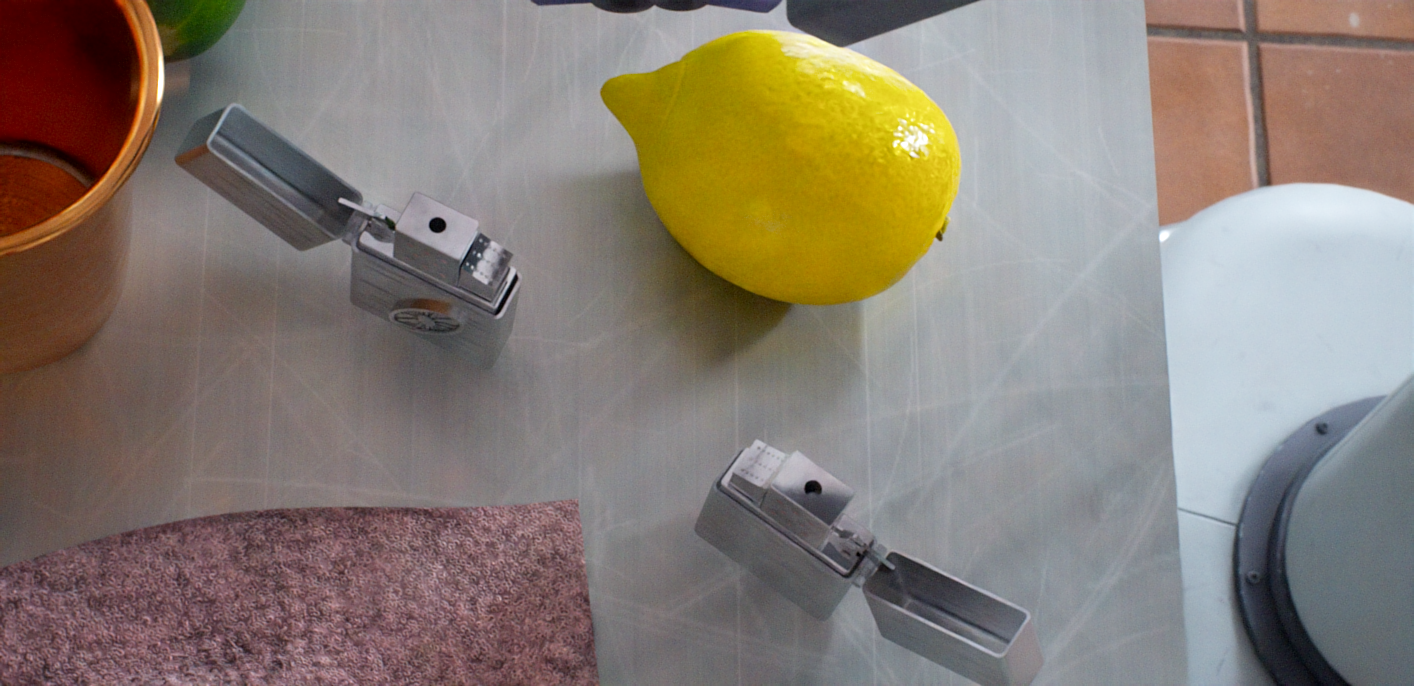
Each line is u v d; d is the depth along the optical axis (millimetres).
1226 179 1753
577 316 699
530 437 686
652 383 695
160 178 698
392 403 685
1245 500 1394
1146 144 735
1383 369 1431
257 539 664
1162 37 1782
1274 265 1443
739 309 705
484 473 682
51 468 669
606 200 711
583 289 701
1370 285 1446
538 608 667
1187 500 1393
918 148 666
